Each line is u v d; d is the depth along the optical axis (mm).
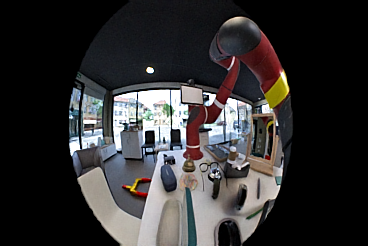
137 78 1943
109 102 1975
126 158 1832
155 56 1298
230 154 372
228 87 365
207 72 1960
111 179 828
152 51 1138
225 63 296
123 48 753
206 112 484
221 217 111
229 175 264
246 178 211
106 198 161
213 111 505
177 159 548
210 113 497
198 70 1909
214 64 1561
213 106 507
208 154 590
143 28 574
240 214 84
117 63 1018
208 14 400
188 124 528
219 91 433
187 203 115
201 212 150
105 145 1489
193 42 1012
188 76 2241
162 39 908
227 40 66
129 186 827
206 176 325
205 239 62
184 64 1677
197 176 337
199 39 926
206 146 763
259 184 122
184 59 1497
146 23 505
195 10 381
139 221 214
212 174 293
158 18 486
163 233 85
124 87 2135
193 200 202
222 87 403
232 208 122
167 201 182
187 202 118
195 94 589
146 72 1787
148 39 828
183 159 544
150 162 1897
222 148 626
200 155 554
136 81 2088
